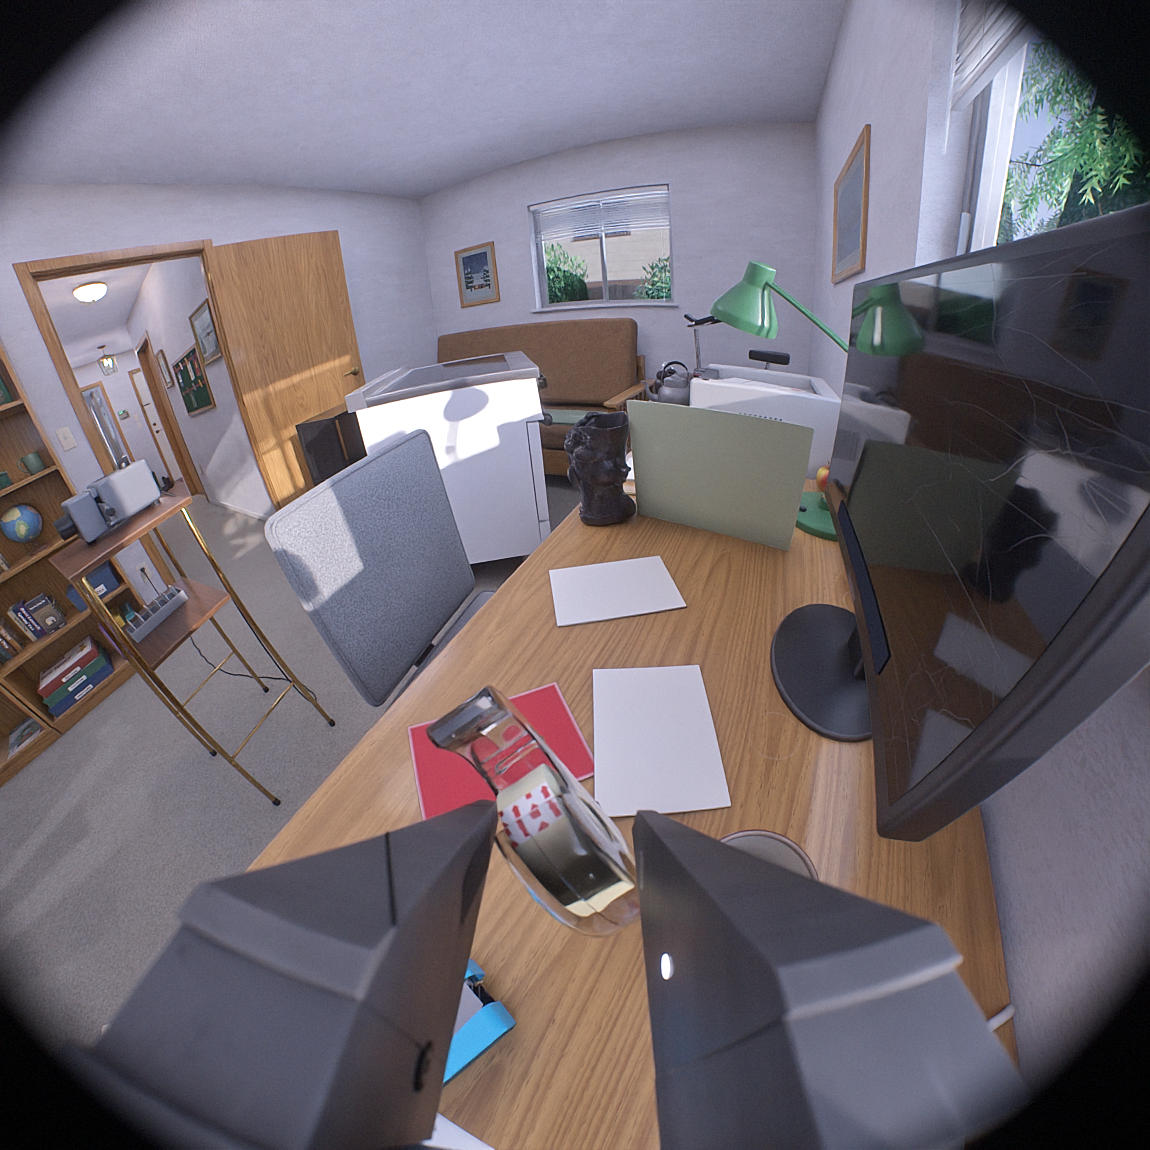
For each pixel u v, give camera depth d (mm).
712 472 565
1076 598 70
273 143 1106
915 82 315
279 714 1229
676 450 574
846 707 327
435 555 857
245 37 505
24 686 886
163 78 505
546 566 595
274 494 2314
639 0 635
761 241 1852
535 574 581
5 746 802
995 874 170
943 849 197
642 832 97
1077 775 135
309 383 2216
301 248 1764
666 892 66
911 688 176
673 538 631
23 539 859
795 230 1711
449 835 71
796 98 1078
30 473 856
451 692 414
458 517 1580
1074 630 69
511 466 1502
